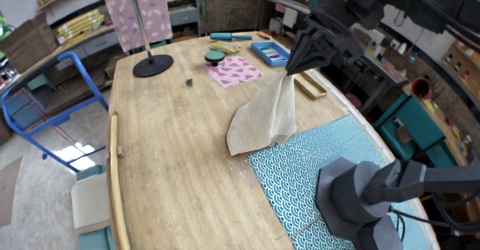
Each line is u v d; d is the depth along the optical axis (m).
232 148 0.347
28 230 0.752
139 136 0.381
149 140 0.374
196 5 1.468
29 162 1.141
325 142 0.376
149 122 0.405
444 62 0.450
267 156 0.354
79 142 1.306
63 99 1.406
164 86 0.488
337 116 0.431
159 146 0.366
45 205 0.920
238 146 0.348
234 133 0.348
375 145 0.374
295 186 0.315
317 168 0.336
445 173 0.089
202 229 0.271
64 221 0.881
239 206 0.296
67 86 1.562
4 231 0.649
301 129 0.398
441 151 0.498
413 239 0.206
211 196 0.306
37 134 1.372
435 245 0.170
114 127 0.368
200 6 1.572
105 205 0.755
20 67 0.816
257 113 0.310
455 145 0.409
